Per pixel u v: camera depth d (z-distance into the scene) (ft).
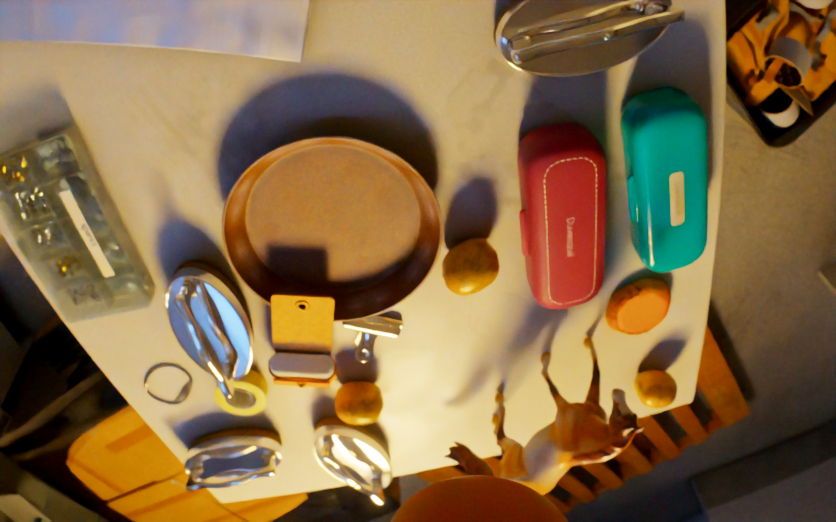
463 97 1.350
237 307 1.599
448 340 1.855
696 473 8.557
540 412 2.143
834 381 7.472
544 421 2.183
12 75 1.167
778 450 8.294
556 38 1.102
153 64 1.217
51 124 1.268
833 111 4.576
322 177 1.435
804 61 2.512
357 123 1.371
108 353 1.780
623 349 1.963
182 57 1.217
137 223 1.483
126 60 1.200
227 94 1.289
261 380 1.877
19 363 5.080
